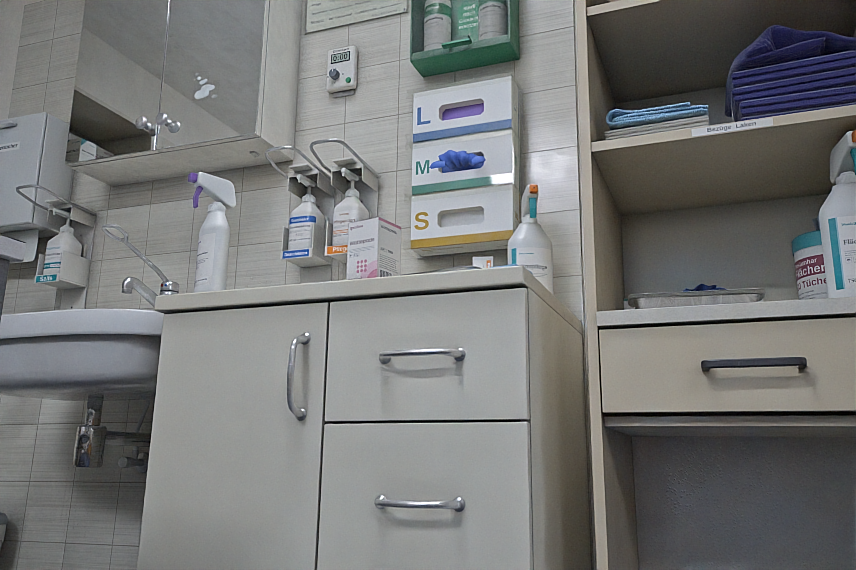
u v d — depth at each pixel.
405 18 1.978
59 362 1.537
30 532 2.035
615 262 1.505
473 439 1.164
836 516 1.392
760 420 1.139
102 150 2.024
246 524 1.271
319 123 2.001
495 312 1.198
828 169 1.381
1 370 1.592
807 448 1.432
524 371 1.159
